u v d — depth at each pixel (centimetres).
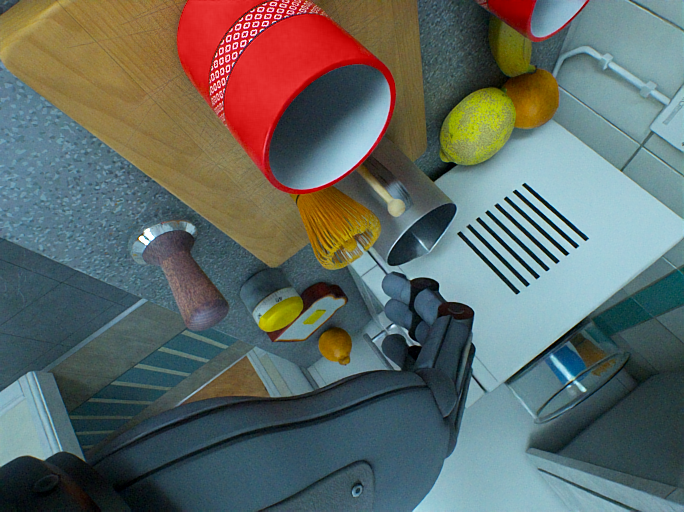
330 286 68.6
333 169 24.5
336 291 68.5
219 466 7.7
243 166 32.6
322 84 25.7
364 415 9.5
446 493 87.7
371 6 28.3
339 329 85.7
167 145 27.0
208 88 21.1
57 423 179.6
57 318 171.4
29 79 19.7
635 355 87.8
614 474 48.7
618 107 53.4
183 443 7.8
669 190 54.8
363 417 9.5
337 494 8.7
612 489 49.4
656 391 76.7
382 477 9.5
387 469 9.5
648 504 41.9
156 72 23.0
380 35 30.8
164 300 43.9
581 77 55.3
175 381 287.6
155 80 23.3
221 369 322.3
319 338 86.2
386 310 18.7
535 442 88.3
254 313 50.1
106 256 34.2
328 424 9.1
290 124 26.2
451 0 35.6
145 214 33.3
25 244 28.9
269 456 8.1
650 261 49.8
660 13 42.4
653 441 59.1
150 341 228.6
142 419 304.1
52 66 19.8
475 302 51.6
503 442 89.3
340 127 25.0
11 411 182.6
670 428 59.0
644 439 61.8
